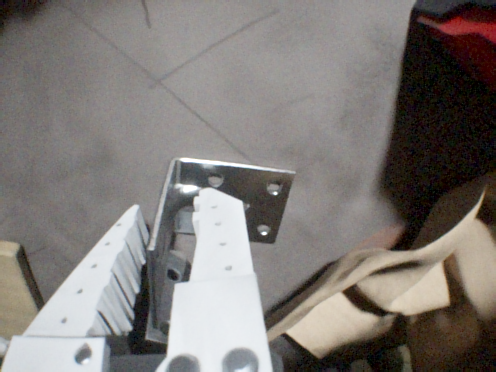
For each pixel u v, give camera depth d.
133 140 0.111
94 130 0.106
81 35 0.084
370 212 0.145
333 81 0.106
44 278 0.149
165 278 0.126
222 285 0.062
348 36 0.096
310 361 0.229
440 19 0.079
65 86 0.094
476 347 0.124
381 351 0.237
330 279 0.111
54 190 0.118
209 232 0.093
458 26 0.071
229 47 0.095
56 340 0.056
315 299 0.101
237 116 0.111
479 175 0.138
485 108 0.115
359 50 0.099
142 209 0.130
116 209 0.128
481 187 0.096
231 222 0.096
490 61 0.072
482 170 0.137
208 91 0.104
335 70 0.103
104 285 0.078
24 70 0.086
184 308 0.058
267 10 0.089
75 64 0.090
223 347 0.052
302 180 0.130
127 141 0.111
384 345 0.221
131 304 0.095
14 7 0.072
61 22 0.080
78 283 0.078
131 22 0.085
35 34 0.080
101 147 0.110
